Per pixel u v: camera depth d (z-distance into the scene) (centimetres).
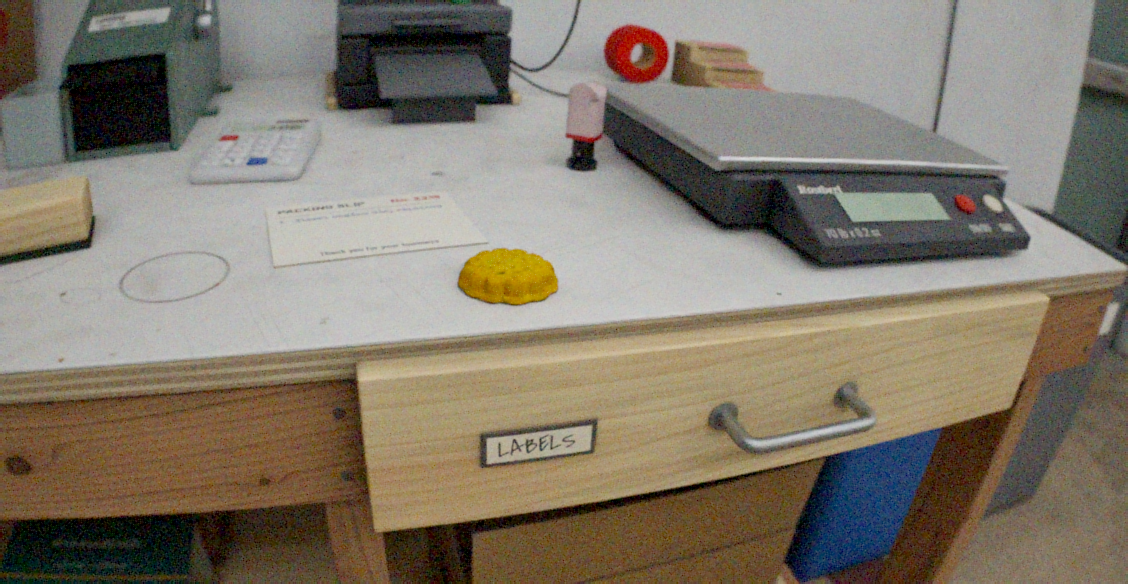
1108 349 238.3
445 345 39.0
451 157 67.0
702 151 54.0
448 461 40.4
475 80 77.7
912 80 137.0
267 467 39.3
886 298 47.8
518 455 41.5
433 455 39.9
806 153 55.6
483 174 63.0
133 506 37.6
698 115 63.9
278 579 106.5
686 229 54.8
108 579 82.7
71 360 32.8
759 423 46.8
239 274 43.1
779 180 52.7
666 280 46.5
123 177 58.7
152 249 45.5
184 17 66.3
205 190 56.2
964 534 78.3
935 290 49.2
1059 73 149.6
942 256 54.8
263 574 106.9
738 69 103.9
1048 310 56.3
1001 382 54.9
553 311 41.8
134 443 36.0
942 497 80.4
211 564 106.7
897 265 52.1
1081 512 155.6
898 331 47.3
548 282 43.4
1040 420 142.3
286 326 38.0
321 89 93.0
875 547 141.2
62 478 35.3
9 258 41.7
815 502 128.8
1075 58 149.3
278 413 38.1
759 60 125.1
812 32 125.6
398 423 38.3
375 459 38.9
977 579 137.5
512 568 81.7
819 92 131.7
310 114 80.2
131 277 41.6
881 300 47.7
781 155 54.2
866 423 44.7
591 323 41.2
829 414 48.7
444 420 39.1
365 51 79.5
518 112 84.9
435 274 45.0
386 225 51.0
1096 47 183.9
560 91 97.9
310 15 99.4
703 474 47.3
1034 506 158.7
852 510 130.5
